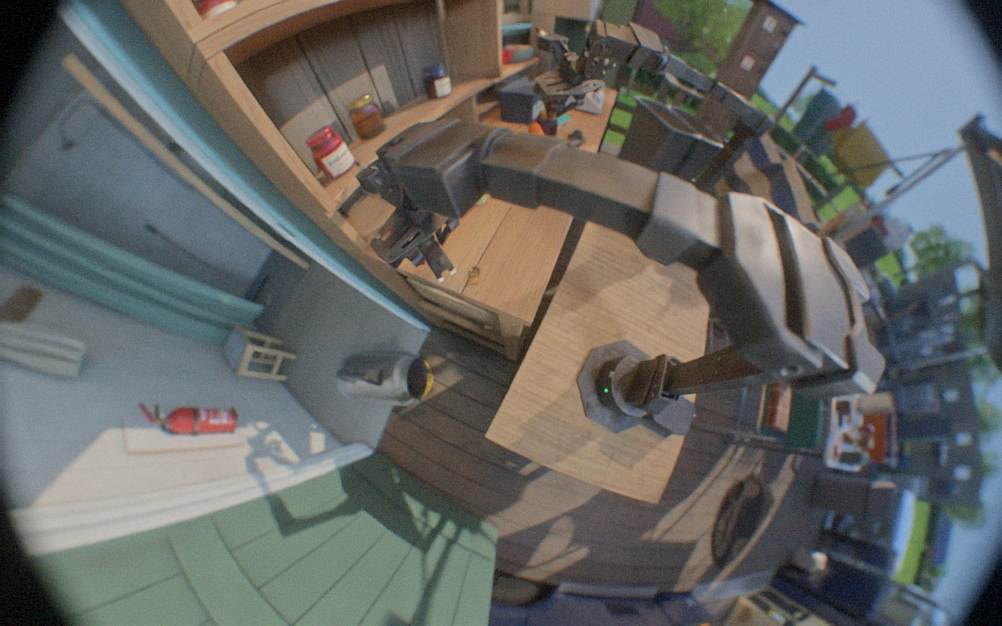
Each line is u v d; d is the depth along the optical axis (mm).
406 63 367
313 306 1342
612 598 647
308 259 1503
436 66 355
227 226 980
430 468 1008
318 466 626
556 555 818
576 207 100
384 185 166
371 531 480
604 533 857
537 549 835
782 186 571
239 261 1212
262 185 230
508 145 103
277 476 413
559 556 813
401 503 707
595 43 163
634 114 1007
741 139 225
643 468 369
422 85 464
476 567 546
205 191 454
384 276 645
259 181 220
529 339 1275
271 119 184
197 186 394
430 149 105
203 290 621
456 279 406
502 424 412
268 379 1014
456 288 399
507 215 463
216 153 119
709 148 830
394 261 231
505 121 633
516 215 463
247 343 788
